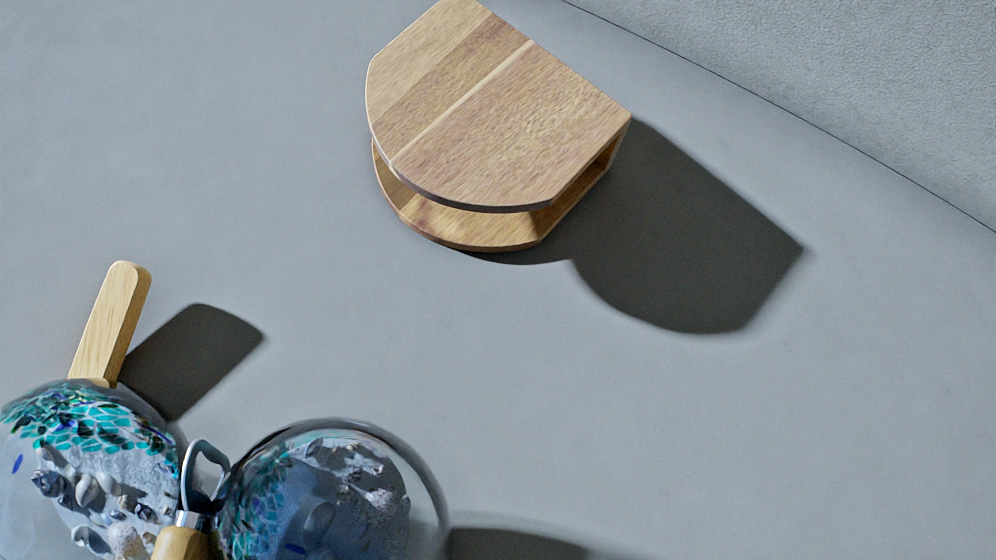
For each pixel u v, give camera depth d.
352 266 0.485
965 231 0.503
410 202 0.487
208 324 0.473
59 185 0.499
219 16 0.539
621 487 0.449
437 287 0.482
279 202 0.497
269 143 0.509
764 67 0.500
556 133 0.438
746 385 0.468
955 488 0.452
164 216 0.493
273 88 0.521
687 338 0.476
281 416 0.458
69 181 0.500
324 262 0.485
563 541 0.440
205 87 0.521
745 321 0.480
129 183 0.499
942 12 0.381
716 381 0.468
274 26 0.536
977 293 0.489
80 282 0.479
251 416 0.457
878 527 0.444
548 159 0.434
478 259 0.488
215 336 0.471
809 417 0.463
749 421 0.462
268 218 0.493
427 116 0.440
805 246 0.495
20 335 0.469
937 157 0.478
